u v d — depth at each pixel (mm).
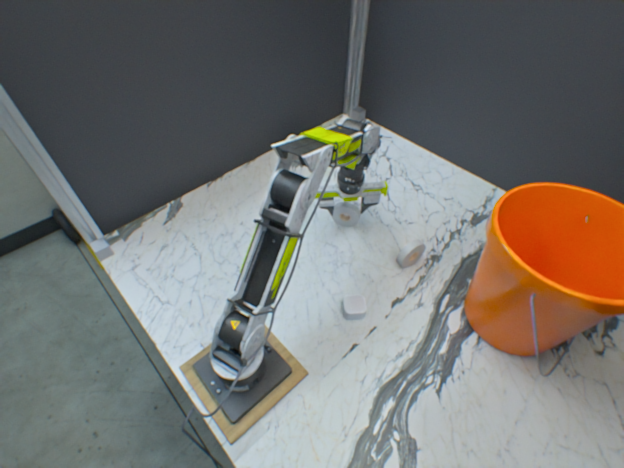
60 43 675
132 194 951
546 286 538
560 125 877
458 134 1091
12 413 1414
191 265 900
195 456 1312
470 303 763
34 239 1979
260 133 1136
